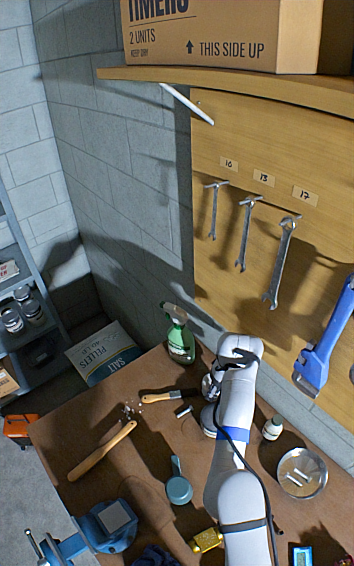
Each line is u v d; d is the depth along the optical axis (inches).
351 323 20.31
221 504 16.04
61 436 33.85
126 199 43.17
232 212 25.41
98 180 48.74
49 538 21.52
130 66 14.98
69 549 22.06
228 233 27.16
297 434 33.58
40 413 69.60
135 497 28.72
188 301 42.16
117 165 40.48
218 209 26.70
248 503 16.07
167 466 31.46
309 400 29.78
